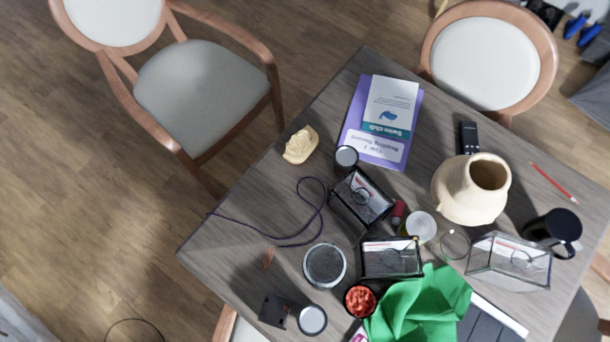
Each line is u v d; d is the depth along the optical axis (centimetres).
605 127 186.7
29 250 171.7
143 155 188.8
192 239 97.6
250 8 223.5
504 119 121.6
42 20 221.2
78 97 201.6
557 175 103.4
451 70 121.7
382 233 97.8
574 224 85.2
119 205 179.3
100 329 159.2
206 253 96.2
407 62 208.4
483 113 127.1
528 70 107.8
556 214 86.1
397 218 96.6
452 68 121.0
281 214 99.8
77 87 203.9
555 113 196.0
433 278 91.7
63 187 182.8
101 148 190.4
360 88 113.5
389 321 87.1
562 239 84.0
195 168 141.0
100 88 203.6
